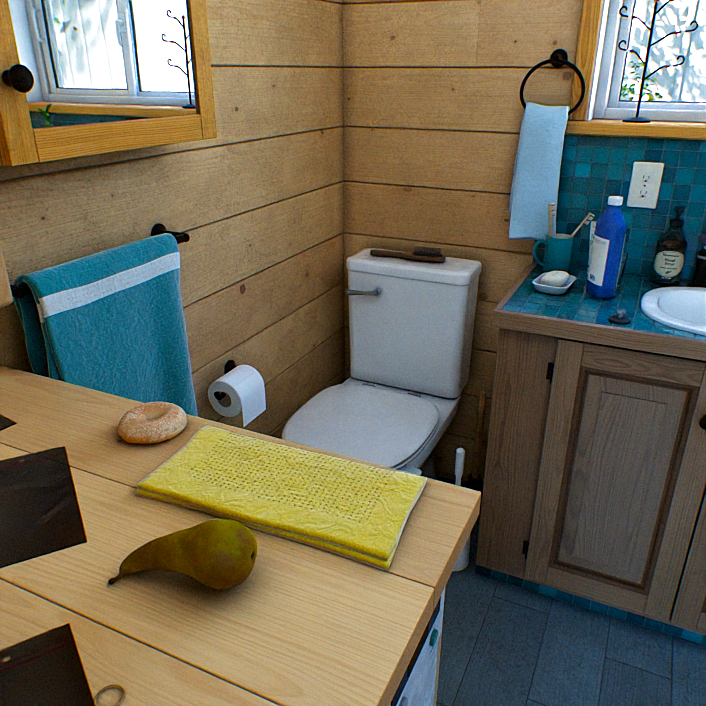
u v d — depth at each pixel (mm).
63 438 828
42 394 940
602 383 1464
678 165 1625
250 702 483
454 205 1919
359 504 688
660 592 1589
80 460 781
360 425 1727
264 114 1590
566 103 1688
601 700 1488
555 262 1734
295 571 609
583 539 1629
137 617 558
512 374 1563
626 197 1703
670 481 1479
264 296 1740
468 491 726
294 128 1726
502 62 1718
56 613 562
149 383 1245
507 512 1719
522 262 1895
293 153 1744
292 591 586
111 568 612
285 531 652
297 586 592
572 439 1542
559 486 1600
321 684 497
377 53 1851
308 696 488
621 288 1645
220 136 1451
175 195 1351
